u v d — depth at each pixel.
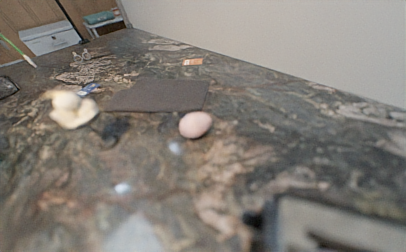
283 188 0.263
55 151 0.370
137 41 0.872
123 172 0.314
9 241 0.249
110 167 0.325
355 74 0.378
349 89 0.405
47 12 1.571
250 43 0.527
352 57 0.364
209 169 0.300
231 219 0.239
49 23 1.618
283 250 0.159
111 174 0.313
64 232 0.250
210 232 0.231
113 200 0.277
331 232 0.165
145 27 0.966
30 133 0.424
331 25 0.356
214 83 0.504
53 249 0.235
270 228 0.177
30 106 0.517
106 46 0.866
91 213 0.266
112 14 1.717
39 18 1.555
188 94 0.468
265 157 0.306
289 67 0.482
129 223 0.249
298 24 0.400
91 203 0.277
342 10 0.330
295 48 0.438
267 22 0.449
